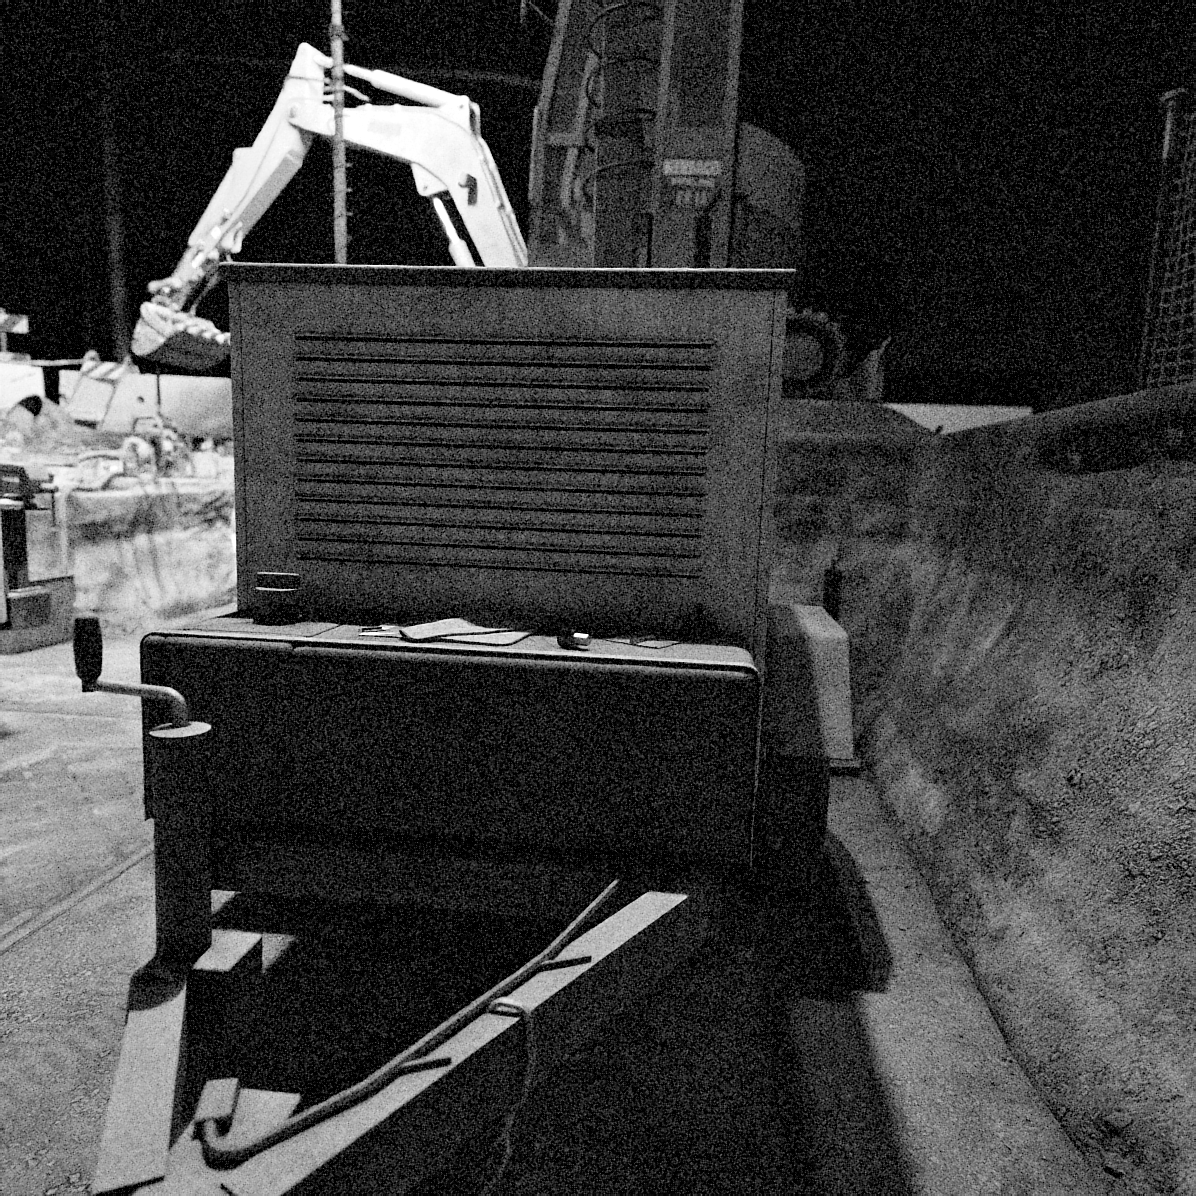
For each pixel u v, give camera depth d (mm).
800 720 1963
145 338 7921
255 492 1655
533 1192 1338
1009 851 2132
